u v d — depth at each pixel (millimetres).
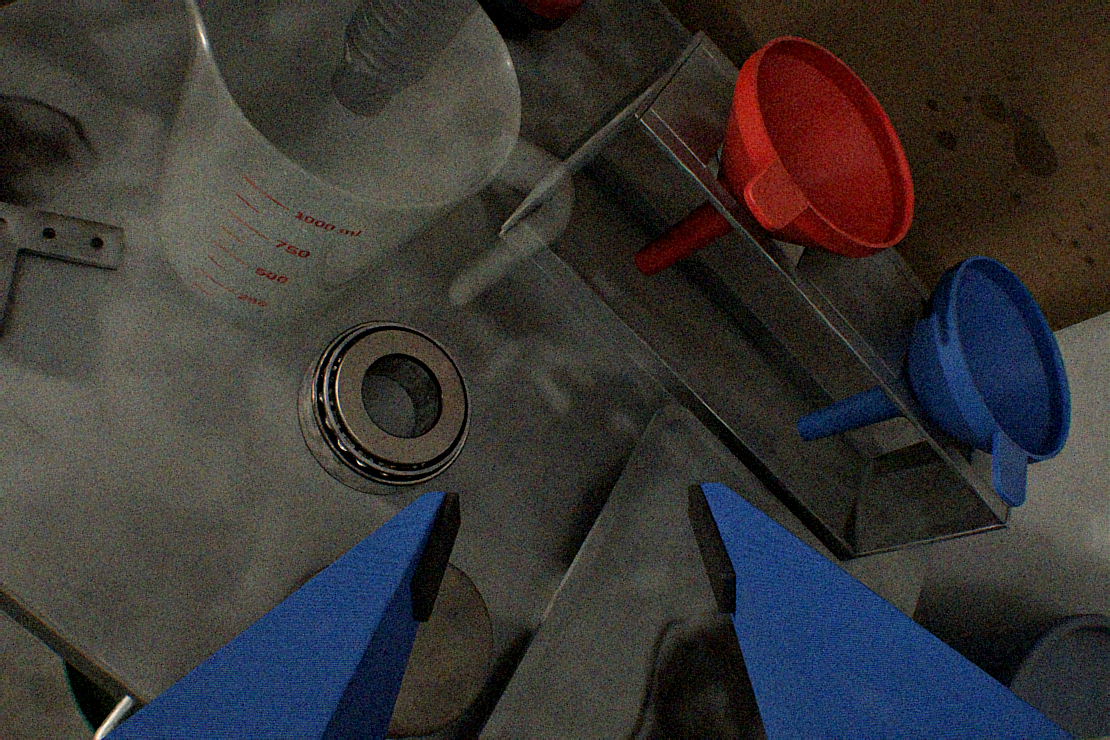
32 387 338
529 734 407
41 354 344
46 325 348
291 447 391
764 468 525
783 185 363
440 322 455
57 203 365
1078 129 563
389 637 95
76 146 377
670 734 448
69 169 372
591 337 507
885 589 584
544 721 413
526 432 463
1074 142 571
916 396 449
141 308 373
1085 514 828
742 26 635
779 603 90
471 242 481
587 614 445
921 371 436
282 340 404
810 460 571
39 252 350
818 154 450
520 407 466
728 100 434
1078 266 634
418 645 320
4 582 312
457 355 454
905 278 475
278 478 384
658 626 466
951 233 671
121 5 408
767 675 87
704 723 461
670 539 489
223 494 369
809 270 427
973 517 483
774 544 108
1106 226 601
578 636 438
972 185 634
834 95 439
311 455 395
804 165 453
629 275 531
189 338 381
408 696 312
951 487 516
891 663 76
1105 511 813
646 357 506
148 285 377
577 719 423
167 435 363
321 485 394
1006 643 766
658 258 497
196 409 373
